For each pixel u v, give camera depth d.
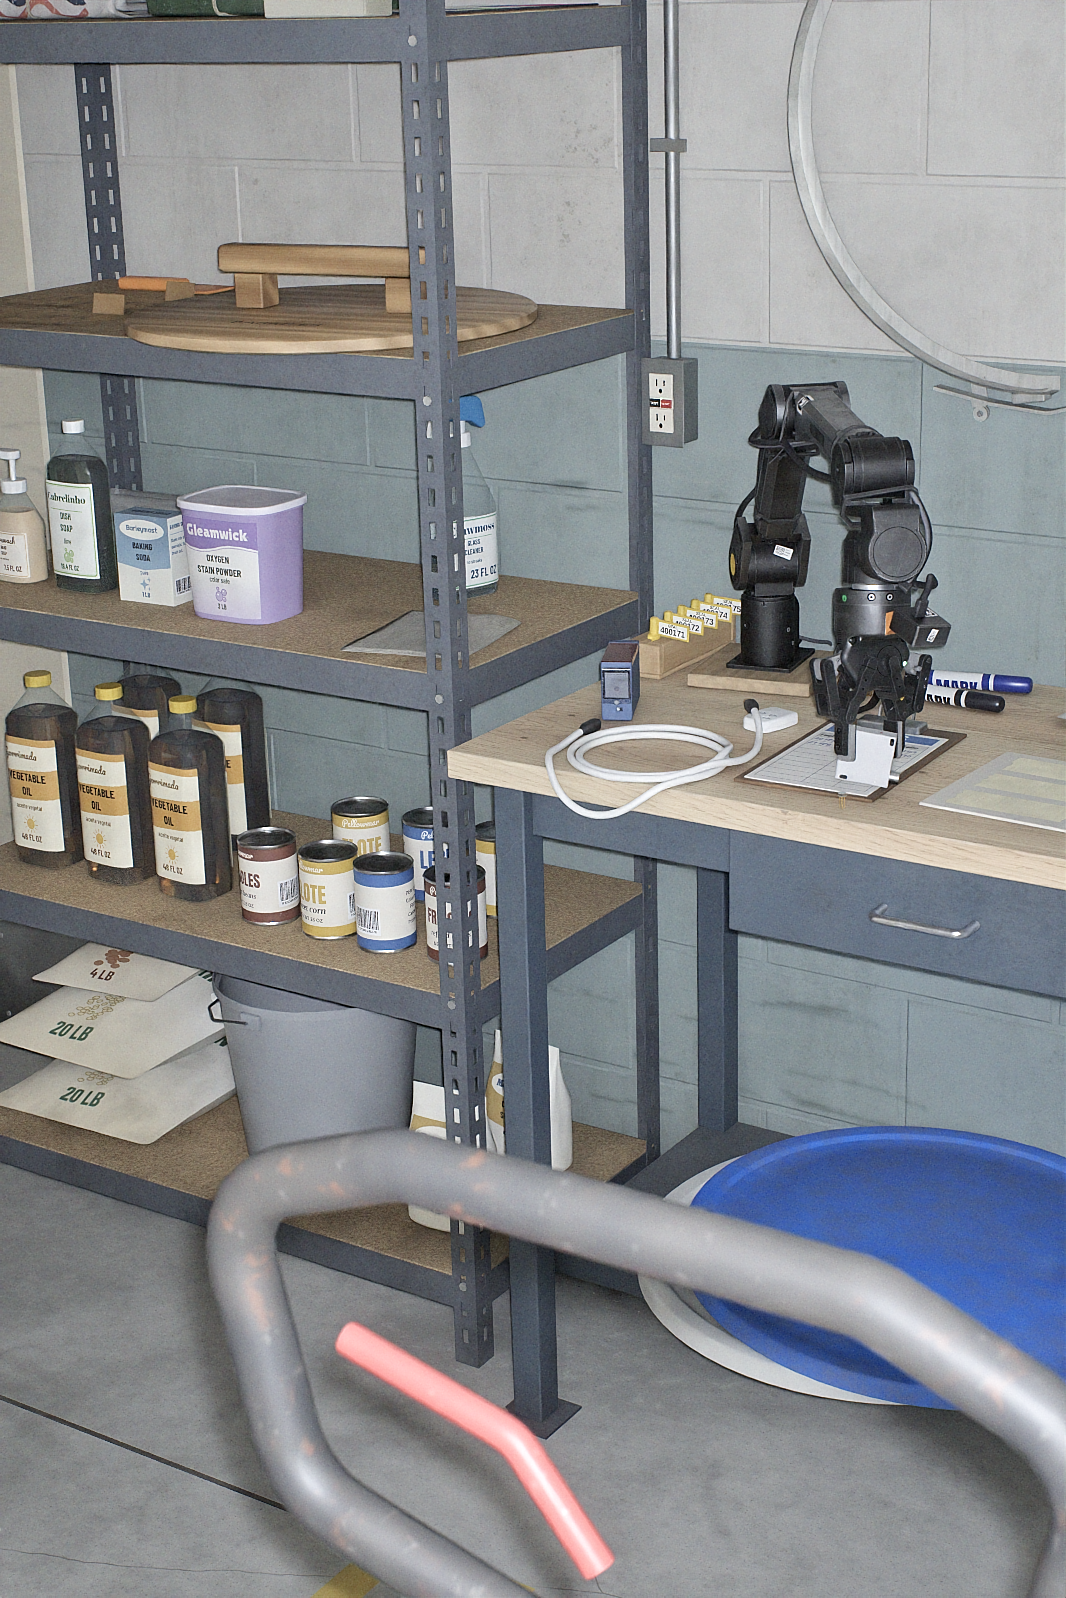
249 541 3.048
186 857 3.273
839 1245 2.884
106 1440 2.987
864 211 2.906
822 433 2.539
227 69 3.360
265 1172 0.980
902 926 2.468
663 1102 3.440
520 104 3.123
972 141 2.810
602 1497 2.851
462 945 2.940
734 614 3.092
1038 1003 3.071
